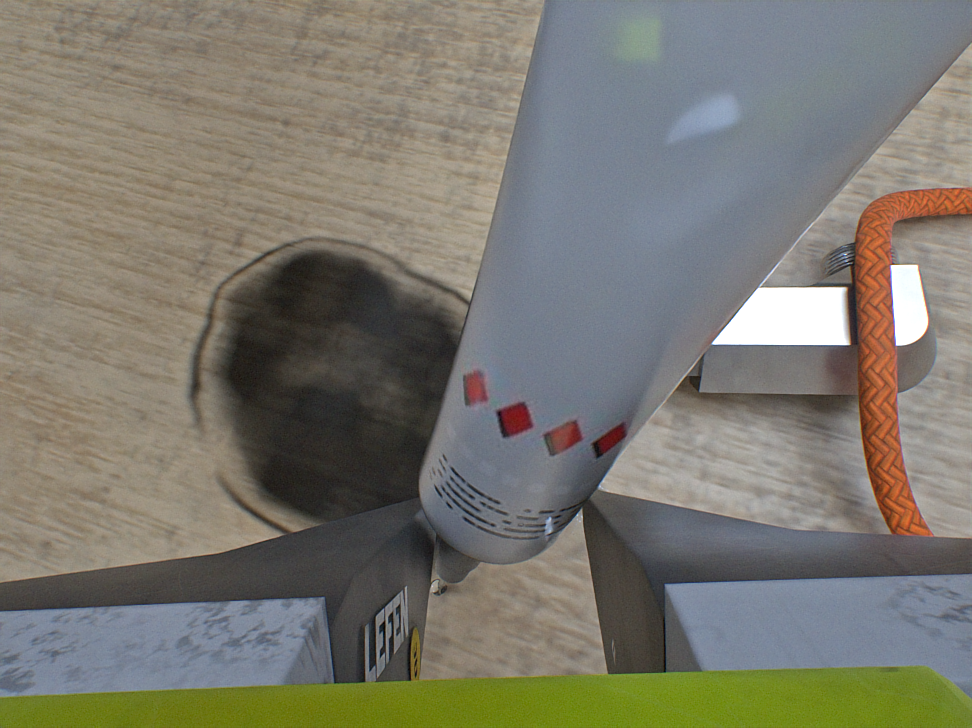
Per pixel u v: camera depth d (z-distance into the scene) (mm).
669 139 53
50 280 222
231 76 247
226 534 184
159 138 239
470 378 74
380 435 189
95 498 192
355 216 218
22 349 213
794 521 169
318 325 204
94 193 233
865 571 54
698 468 176
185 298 213
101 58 257
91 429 200
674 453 178
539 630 166
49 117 249
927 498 167
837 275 168
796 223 60
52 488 195
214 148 235
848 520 168
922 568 54
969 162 200
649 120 53
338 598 54
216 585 58
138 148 239
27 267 225
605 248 59
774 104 52
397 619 74
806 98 52
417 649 86
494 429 75
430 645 168
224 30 256
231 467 191
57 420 202
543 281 63
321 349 201
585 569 170
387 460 186
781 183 56
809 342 159
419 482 93
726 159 54
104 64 256
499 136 223
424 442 186
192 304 212
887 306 152
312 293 208
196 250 220
